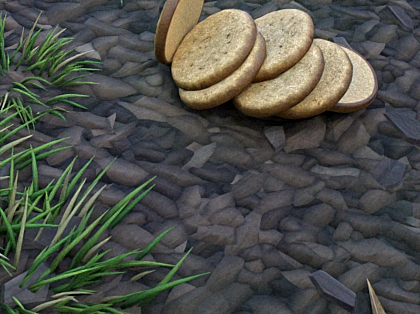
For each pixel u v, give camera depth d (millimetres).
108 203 486
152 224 474
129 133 529
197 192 491
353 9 629
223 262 452
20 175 502
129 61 581
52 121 537
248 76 509
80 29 607
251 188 493
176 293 438
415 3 637
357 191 489
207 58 532
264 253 456
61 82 564
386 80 566
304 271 446
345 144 519
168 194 490
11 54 586
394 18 620
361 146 518
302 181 496
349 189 491
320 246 459
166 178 500
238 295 436
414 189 489
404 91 557
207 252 458
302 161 509
